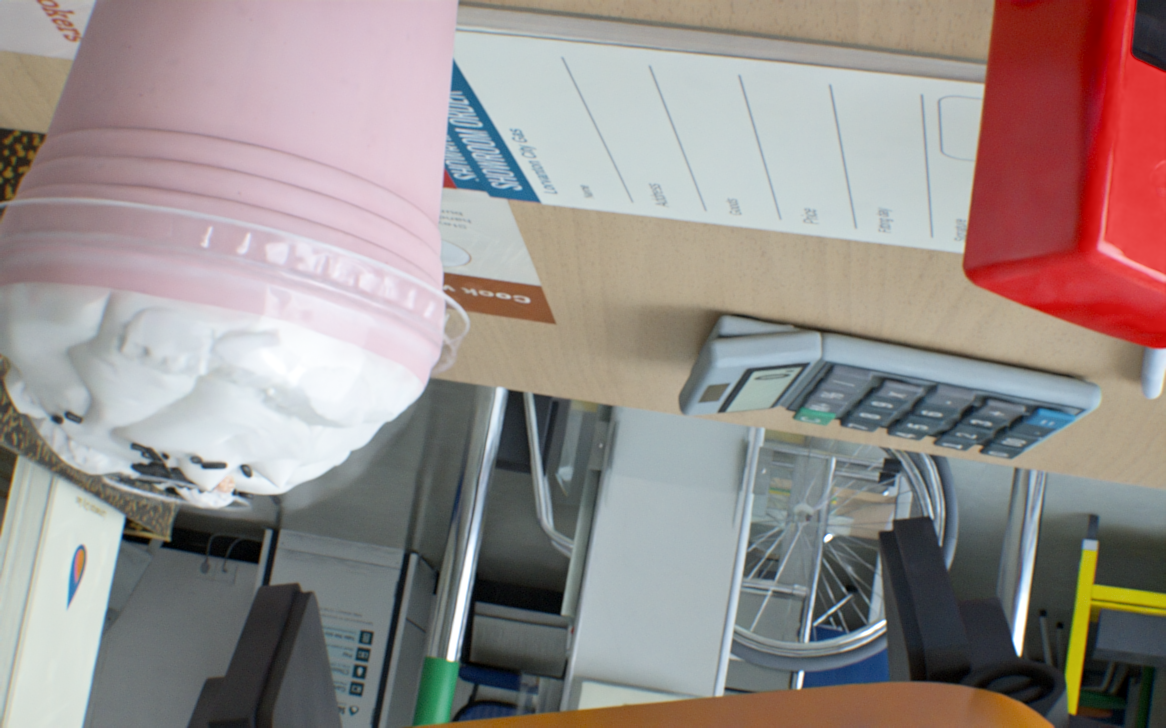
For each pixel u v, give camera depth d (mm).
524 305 892
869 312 815
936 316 804
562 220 764
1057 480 4931
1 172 762
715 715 212
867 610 7904
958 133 582
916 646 248
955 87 550
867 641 4070
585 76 590
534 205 752
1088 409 848
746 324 845
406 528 7843
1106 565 6001
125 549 7564
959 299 775
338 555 8540
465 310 919
